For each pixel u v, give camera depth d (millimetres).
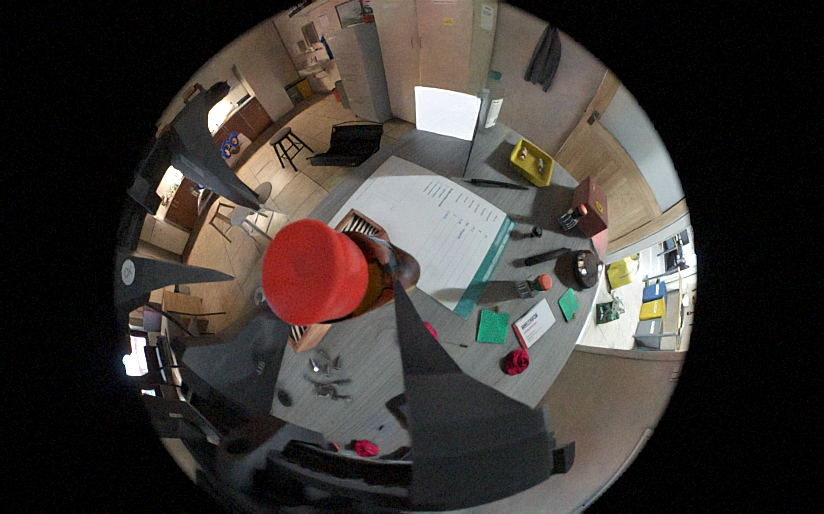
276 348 76
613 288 1014
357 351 273
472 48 414
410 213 307
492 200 302
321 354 276
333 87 1829
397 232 303
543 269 271
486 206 300
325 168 1525
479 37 304
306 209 1444
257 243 1413
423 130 351
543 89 500
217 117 981
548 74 340
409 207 310
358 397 258
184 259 1684
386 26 367
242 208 1012
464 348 261
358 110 1499
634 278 1000
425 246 295
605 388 422
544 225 285
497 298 270
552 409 718
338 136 1392
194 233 1744
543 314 254
